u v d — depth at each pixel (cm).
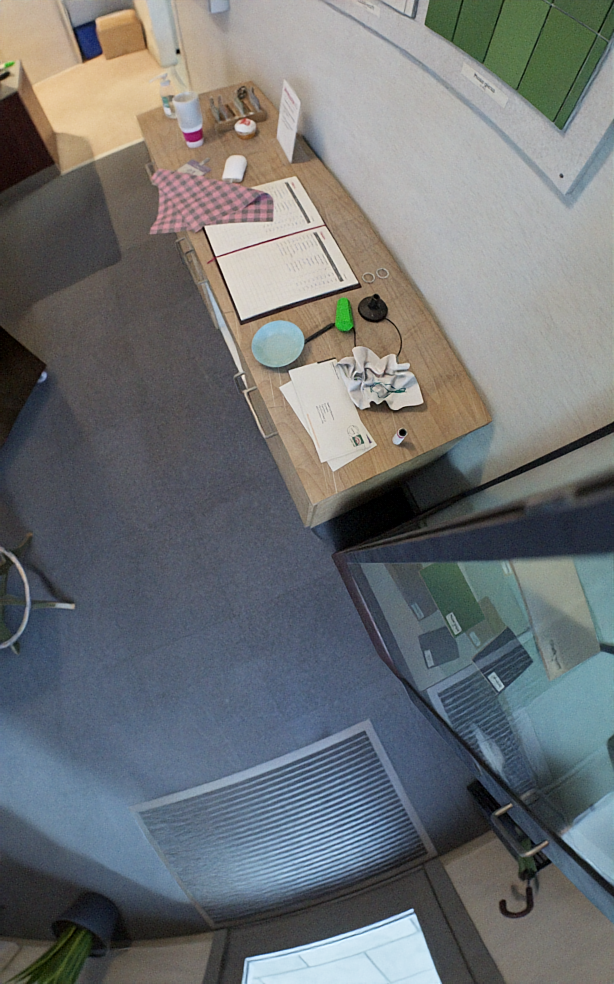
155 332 194.5
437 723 75.7
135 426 184.2
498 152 52.7
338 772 154.2
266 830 147.3
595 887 22.4
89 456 180.8
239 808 149.4
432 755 156.5
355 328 94.7
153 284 200.5
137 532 174.3
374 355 91.5
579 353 59.2
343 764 155.0
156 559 172.2
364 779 153.6
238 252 98.2
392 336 94.5
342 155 97.4
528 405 78.2
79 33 234.3
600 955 53.0
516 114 43.4
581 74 30.0
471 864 131.7
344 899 139.0
